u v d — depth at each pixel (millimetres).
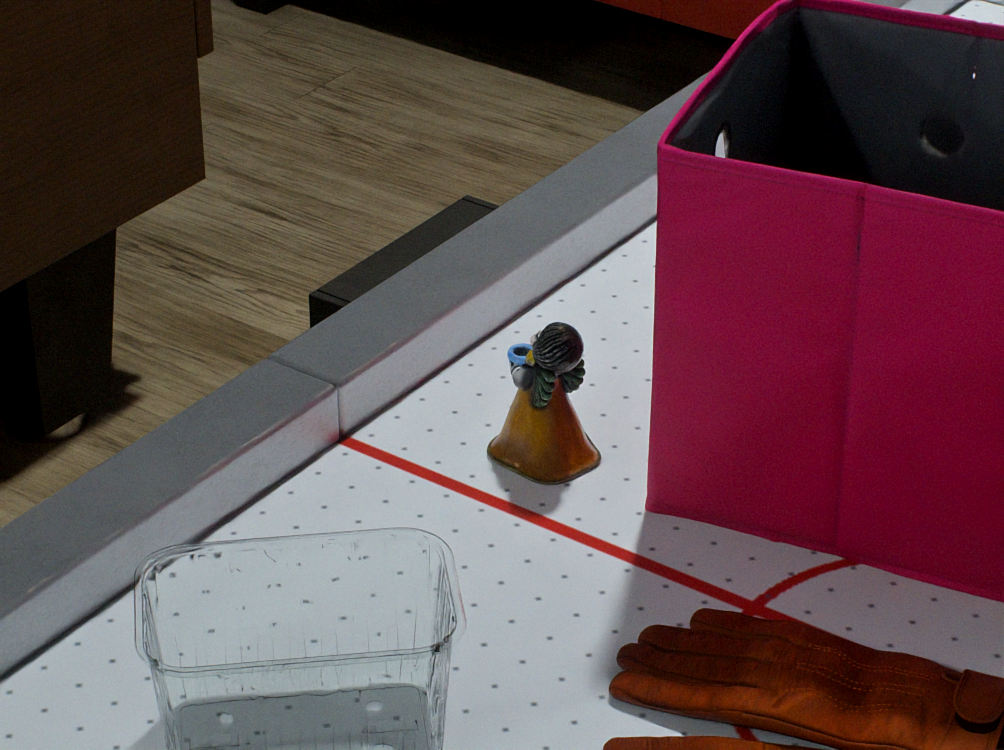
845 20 1762
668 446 1672
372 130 3994
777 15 1751
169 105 2997
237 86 4134
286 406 1738
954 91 1753
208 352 3405
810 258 1554
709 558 1663
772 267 1569
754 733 1509
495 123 4017
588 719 1519
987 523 1593
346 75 4172
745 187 1547
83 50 2843
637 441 1784
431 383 1851
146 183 3007
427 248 2112
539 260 1939
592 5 4426
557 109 4062
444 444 1780
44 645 1579
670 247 1593
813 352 1589
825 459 1626
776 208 1546
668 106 2153
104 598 1615
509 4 4429
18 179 2820
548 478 1737
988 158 1767
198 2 2983
